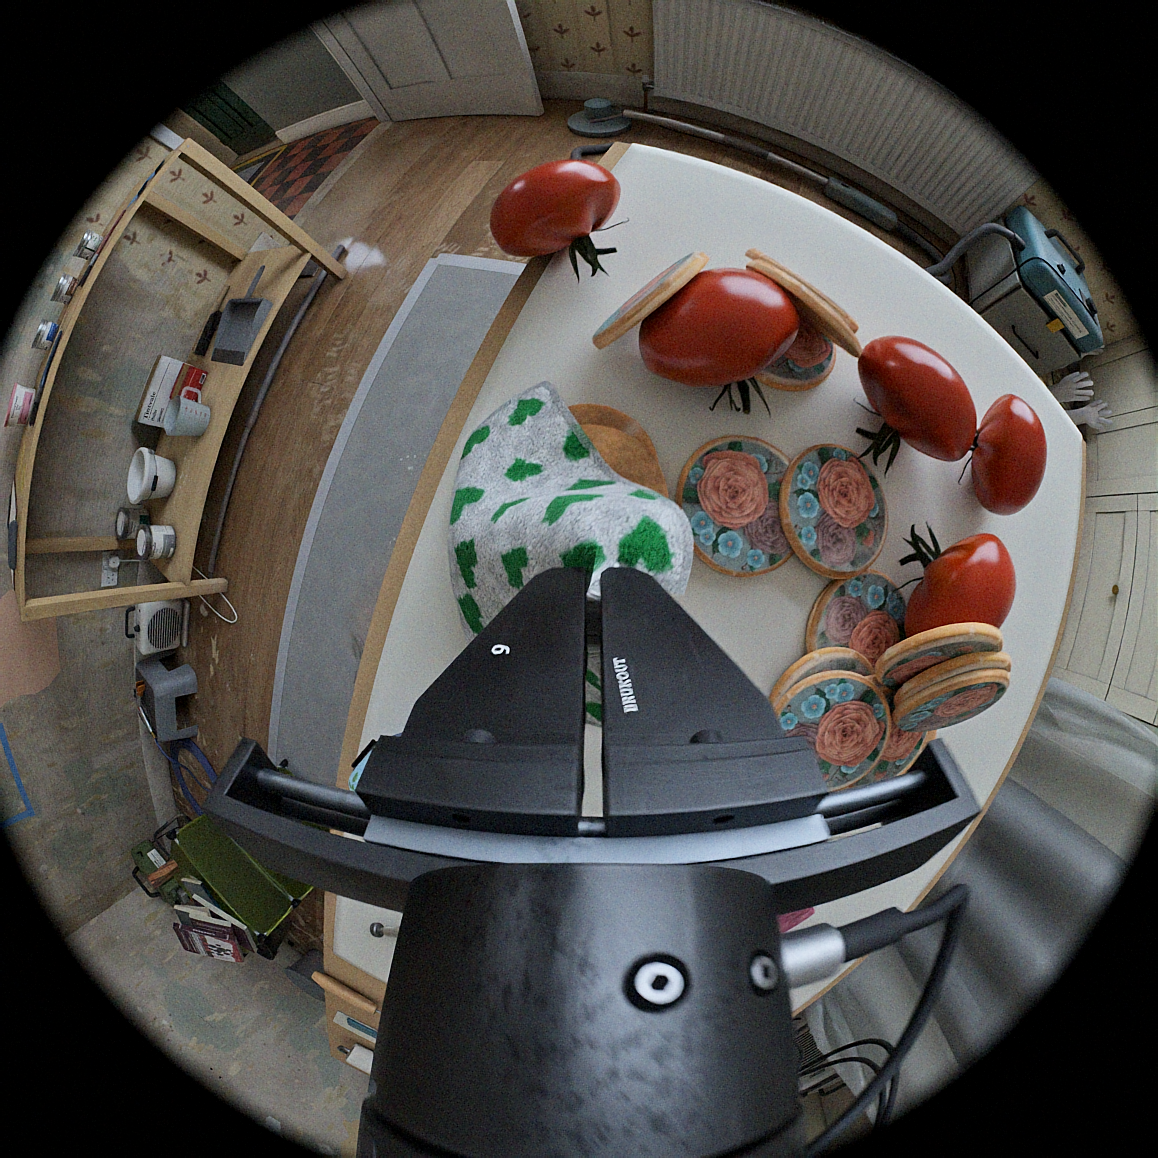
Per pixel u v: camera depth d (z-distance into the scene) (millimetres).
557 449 204
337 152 938
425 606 245
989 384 183
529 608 108
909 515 206
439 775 56
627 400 222
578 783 59
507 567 165
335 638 1068
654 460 205
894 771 200
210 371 856
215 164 287
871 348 157
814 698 199
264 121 736
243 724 1165
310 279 998
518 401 218
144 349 673
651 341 169
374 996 309
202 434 872
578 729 73
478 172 901
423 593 245
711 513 214
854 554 201
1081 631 609
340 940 297
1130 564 388
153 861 935
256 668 1128
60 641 625
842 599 209
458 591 209
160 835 1193
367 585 1041
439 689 82
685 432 220
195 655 1177
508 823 53
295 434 1040
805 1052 652
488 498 196
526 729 73
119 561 884
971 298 661
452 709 78
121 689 985
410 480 1002
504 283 931
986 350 179
